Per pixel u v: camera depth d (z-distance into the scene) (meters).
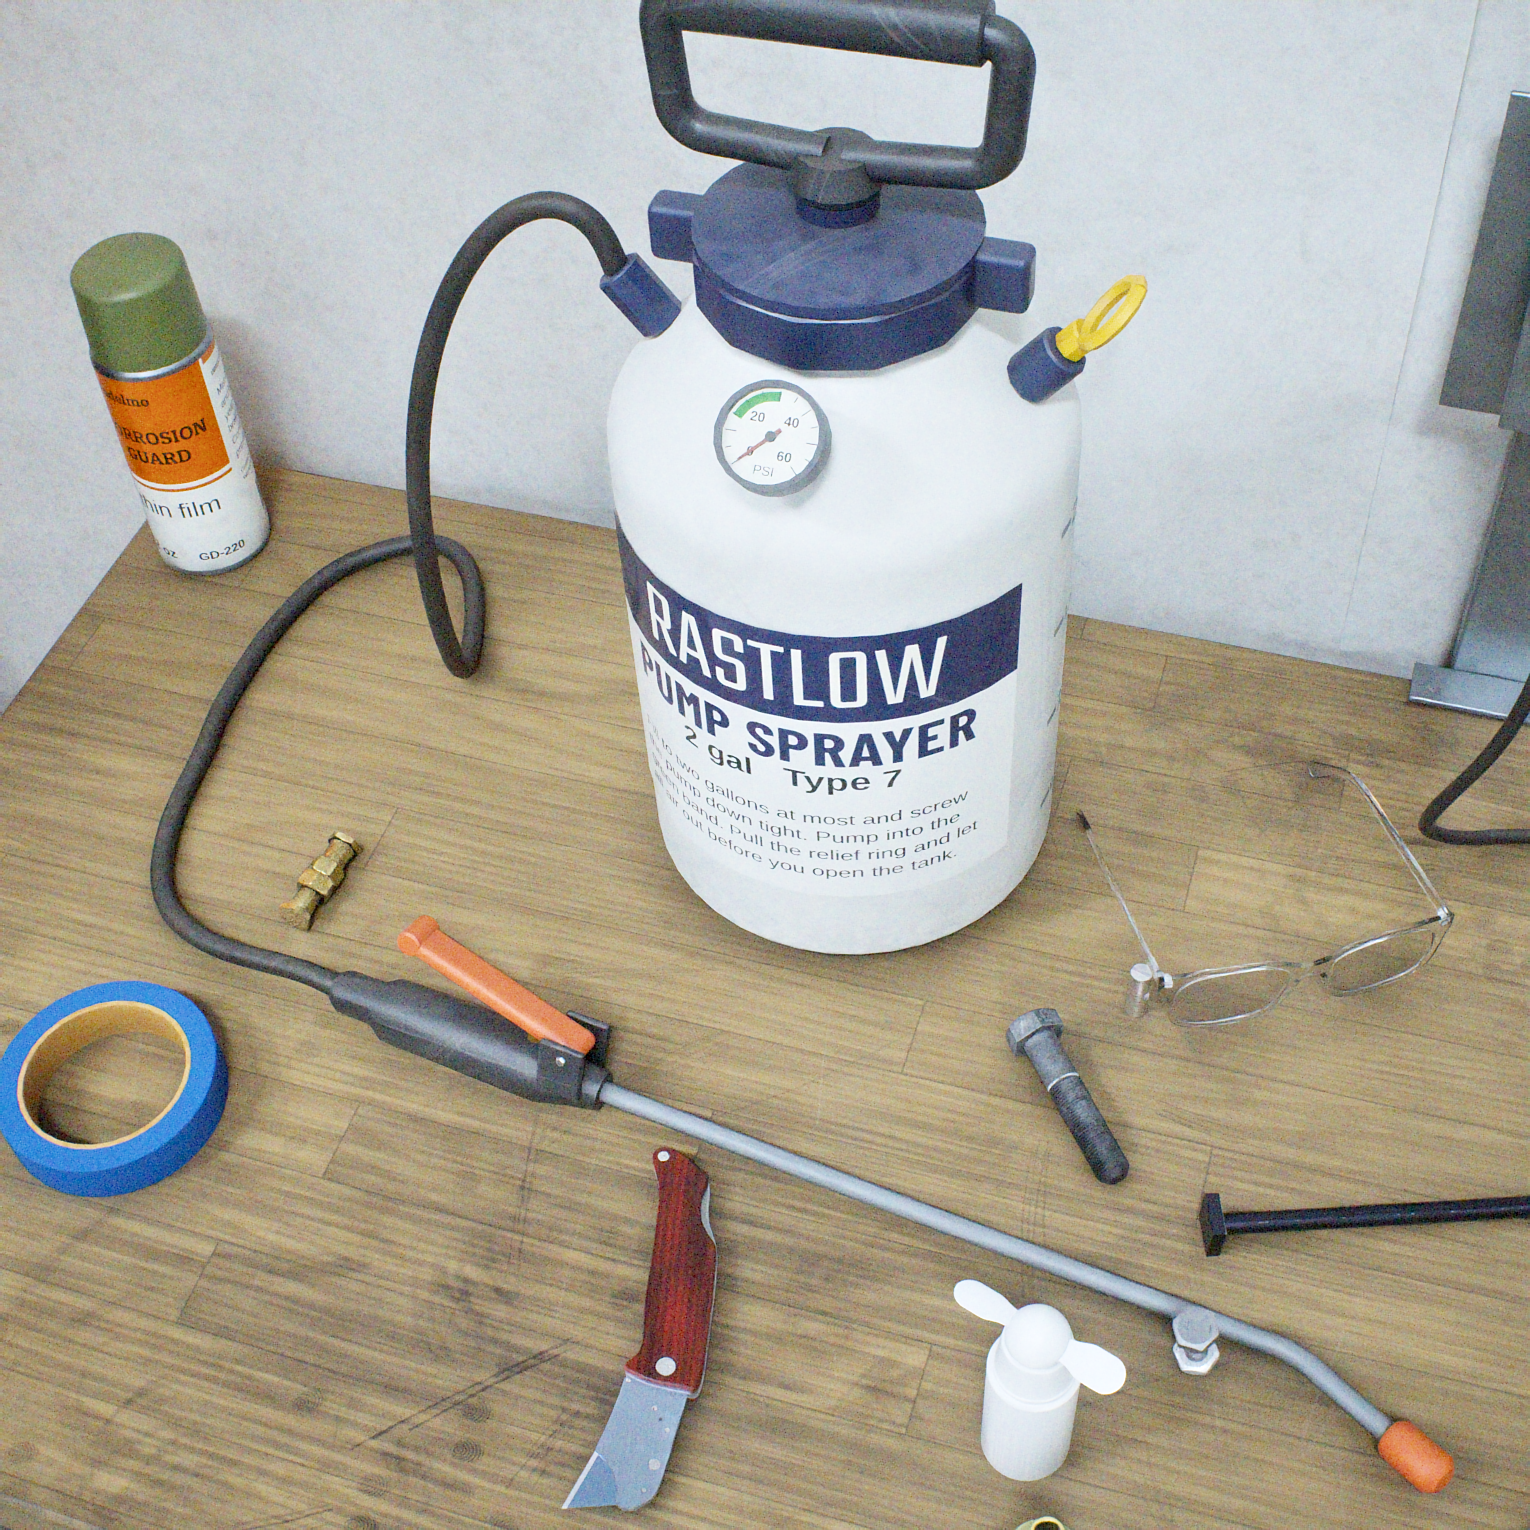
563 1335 0.872
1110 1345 0.860
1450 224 0.934
